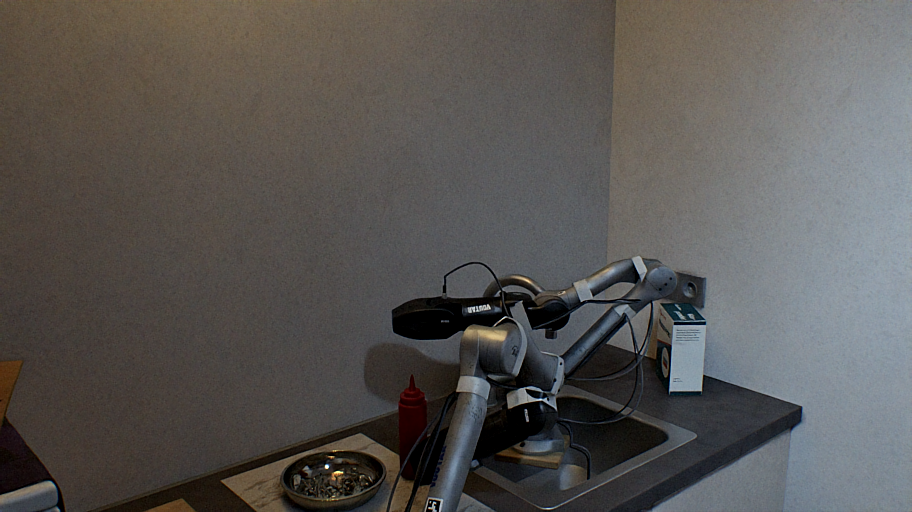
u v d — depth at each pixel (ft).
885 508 6.170
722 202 6.827
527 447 5.675
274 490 5.311
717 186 6.840
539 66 6.857
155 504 5.152
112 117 4.747
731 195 6.755
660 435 6.199
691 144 6.965
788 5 6.151
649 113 7.236
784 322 6.570
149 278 5.050
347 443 5.956
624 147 7.496
